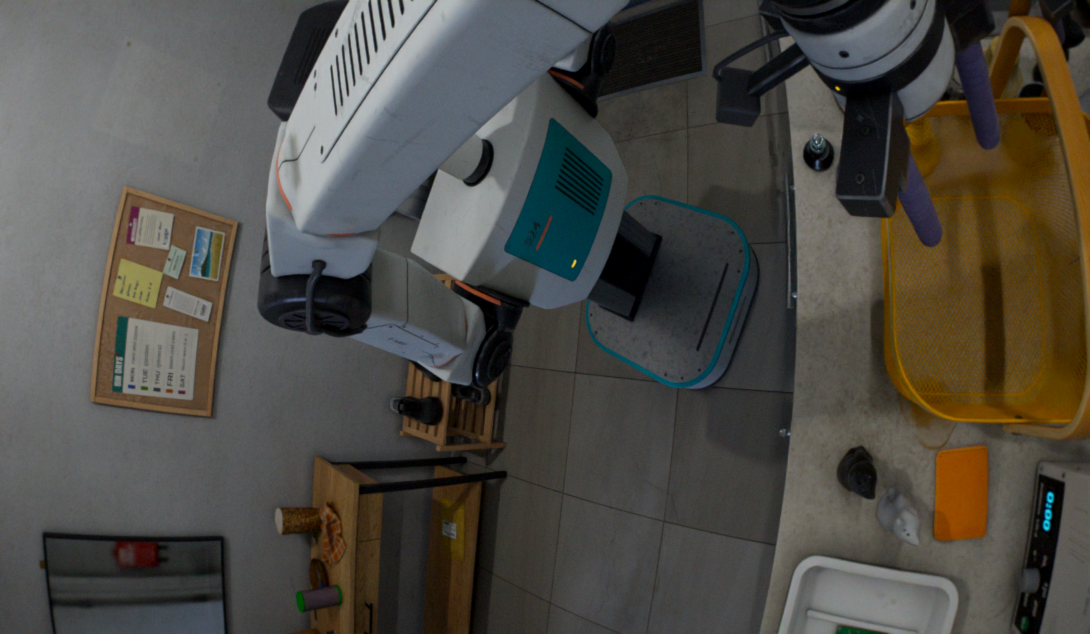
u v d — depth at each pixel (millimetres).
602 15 141
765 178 1402
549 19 136
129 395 961
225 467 1215
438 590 1804
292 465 1422
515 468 1883
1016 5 250
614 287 1241
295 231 241
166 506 1031
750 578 1199
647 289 1355
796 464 485
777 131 1390
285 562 1358
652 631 1360
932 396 387
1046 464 259
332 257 285
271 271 296
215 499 1173
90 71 811
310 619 1407
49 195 753
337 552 1288
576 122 659
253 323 1326
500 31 135
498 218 586
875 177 133
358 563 1287
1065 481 216
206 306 1178
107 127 884
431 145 195
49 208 756
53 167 755
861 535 412
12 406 655
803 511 466
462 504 1792
